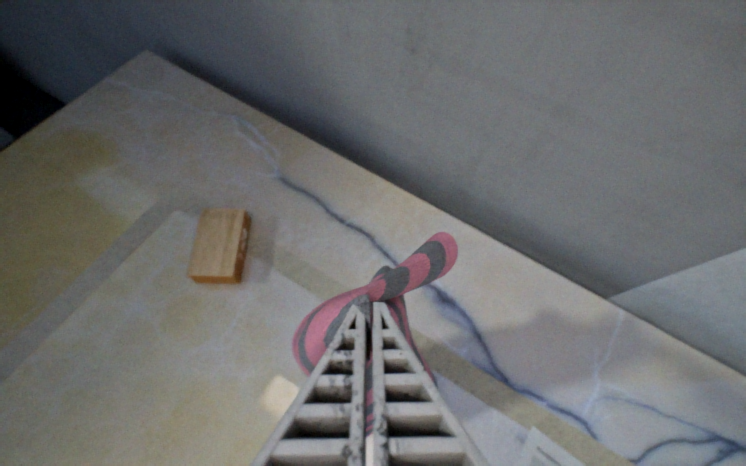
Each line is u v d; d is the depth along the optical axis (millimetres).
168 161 649
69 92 1539
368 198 643
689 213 447
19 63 1589
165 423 472
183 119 693
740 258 460
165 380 494
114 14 800
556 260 671
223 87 806
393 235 614
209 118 699
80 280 545
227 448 464
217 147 670
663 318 643
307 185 647
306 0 493
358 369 84
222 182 638
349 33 499
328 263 584
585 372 536
